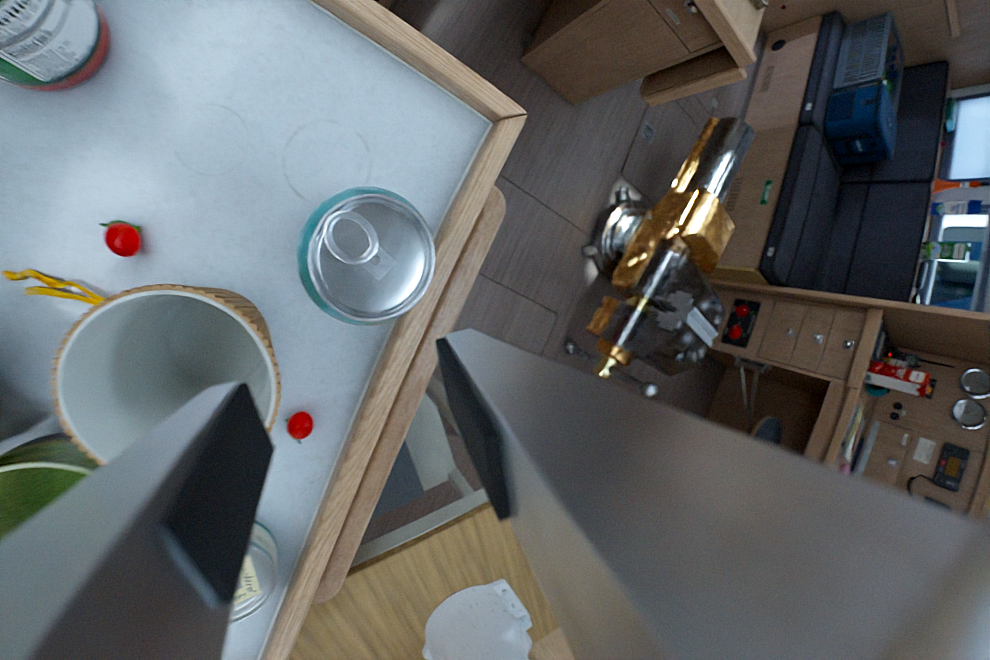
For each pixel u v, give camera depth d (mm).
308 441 291
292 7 239
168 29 204
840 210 1842
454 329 1317
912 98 1690
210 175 232
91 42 169
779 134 1763
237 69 229
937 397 1332
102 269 206
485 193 319
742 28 797
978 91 1620
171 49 207
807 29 1821
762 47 2054
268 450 62
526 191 1379
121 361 175
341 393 301
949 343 1247
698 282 1130
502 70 1262
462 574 550
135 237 204
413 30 268
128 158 205
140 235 215
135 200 211
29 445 164
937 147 1547
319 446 296
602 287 1622
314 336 285
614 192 1587
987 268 1381
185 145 221
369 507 391
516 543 595
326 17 252
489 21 1208
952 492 1175
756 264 1634
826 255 1826
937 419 1304
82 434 137
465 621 507
